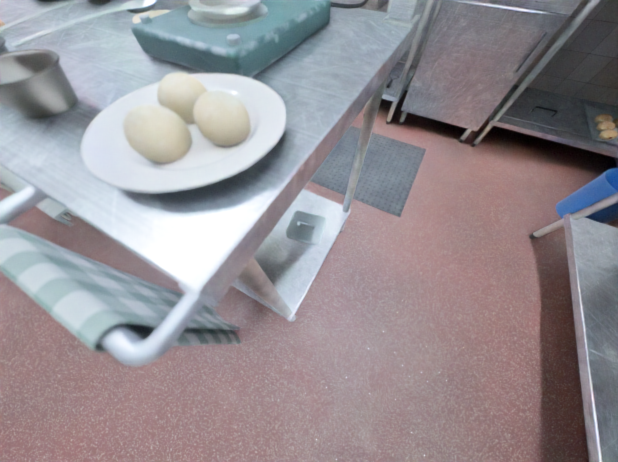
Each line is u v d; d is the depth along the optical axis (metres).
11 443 0.747
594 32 1.329
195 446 0.744
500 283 1.052
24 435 0.758
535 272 1.082
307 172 0.224
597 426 0.610
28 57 0.237
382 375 0.853
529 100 1.506
